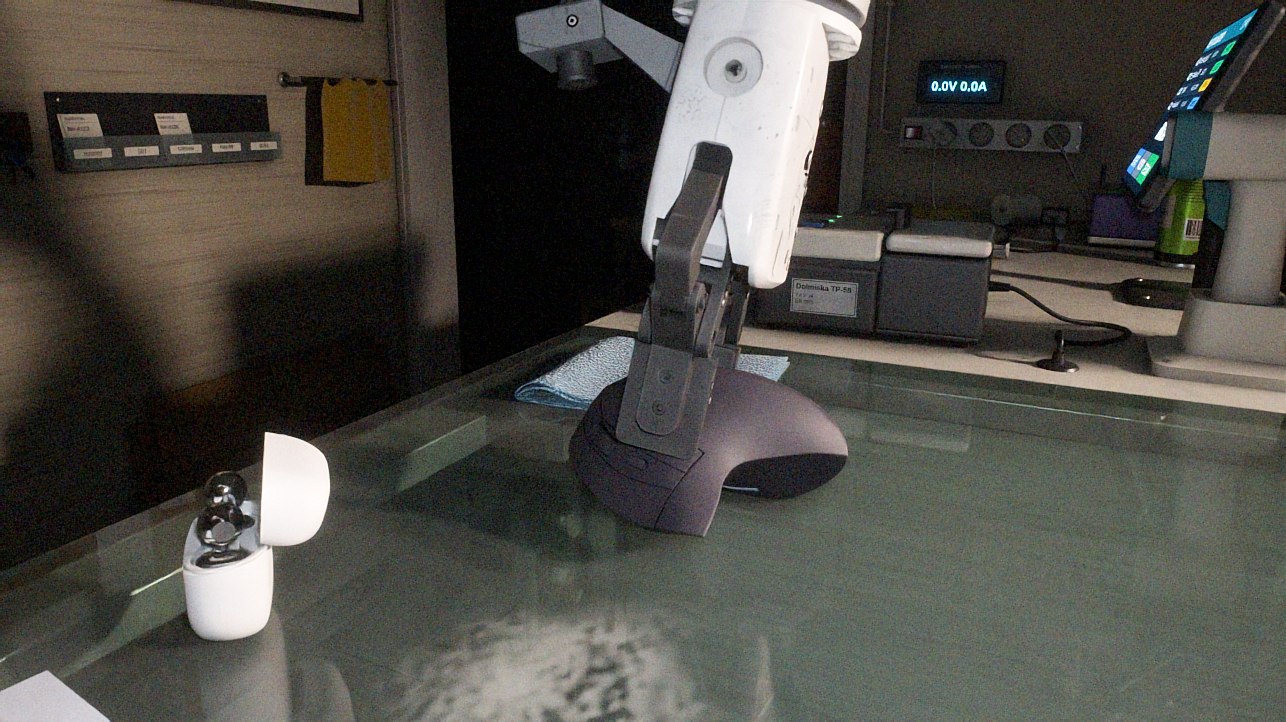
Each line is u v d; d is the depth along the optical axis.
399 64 1.981
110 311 1.465
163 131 1.496
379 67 1.962
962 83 1.473
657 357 0.326
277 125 1.730
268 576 0.275
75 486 1.447
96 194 1.418
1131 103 1.401
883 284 0.646
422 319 2.153
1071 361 0.611
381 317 2.075
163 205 1.529
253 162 1.690
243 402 1.718
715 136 0.306
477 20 6.196
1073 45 1.416
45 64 1.318
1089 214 1.174
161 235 1.533
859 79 1.563
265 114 1.695
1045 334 0.687
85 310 1.426
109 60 1.407
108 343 1.469
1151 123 1.396
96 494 1.482
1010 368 0.593
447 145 2.154
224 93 1.611
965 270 0.622
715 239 0.326
